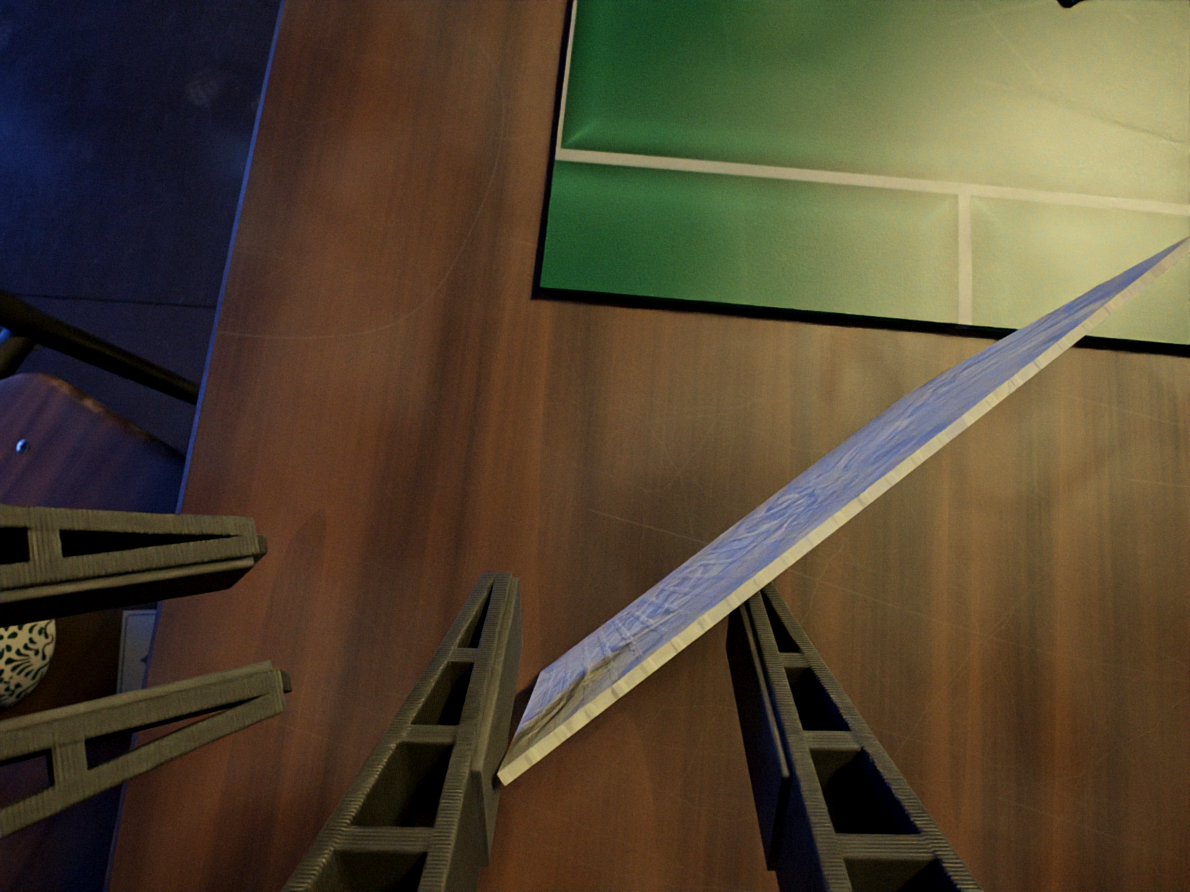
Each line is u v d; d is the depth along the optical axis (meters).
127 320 0.975
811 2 0.197
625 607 0.170
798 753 0.075
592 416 0.179
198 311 0.978
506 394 0.180
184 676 0.167
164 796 0.162
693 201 0.186
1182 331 0.179
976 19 0.196
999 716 0.166
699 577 0.124
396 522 0.174
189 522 0.074
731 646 0.104
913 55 0.194
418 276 0.185
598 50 0.194
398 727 0.078
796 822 0.072
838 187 0.186
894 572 0.172
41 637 0.442
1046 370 0.181
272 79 0.196
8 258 0.992
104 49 1.053
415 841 0.066
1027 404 0.179
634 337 0.182
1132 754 0.164
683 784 0.163
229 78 1.044
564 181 0.187
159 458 0.477
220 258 0.992
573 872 0.159
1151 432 0.178
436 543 0.173
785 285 0.181
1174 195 0.186
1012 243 0.184
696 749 0.164
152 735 0.165
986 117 0.190
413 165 0.191
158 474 0.475
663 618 0.107
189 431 0.947
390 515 0.174
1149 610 0.170
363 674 0.167
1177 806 0.162
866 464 0.107
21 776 0.440
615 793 0.162
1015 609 0.170
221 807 0.162
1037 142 0.189
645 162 0.188
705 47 0.194
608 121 0.190
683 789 0.163
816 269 0.182
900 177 0.187
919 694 0.166
